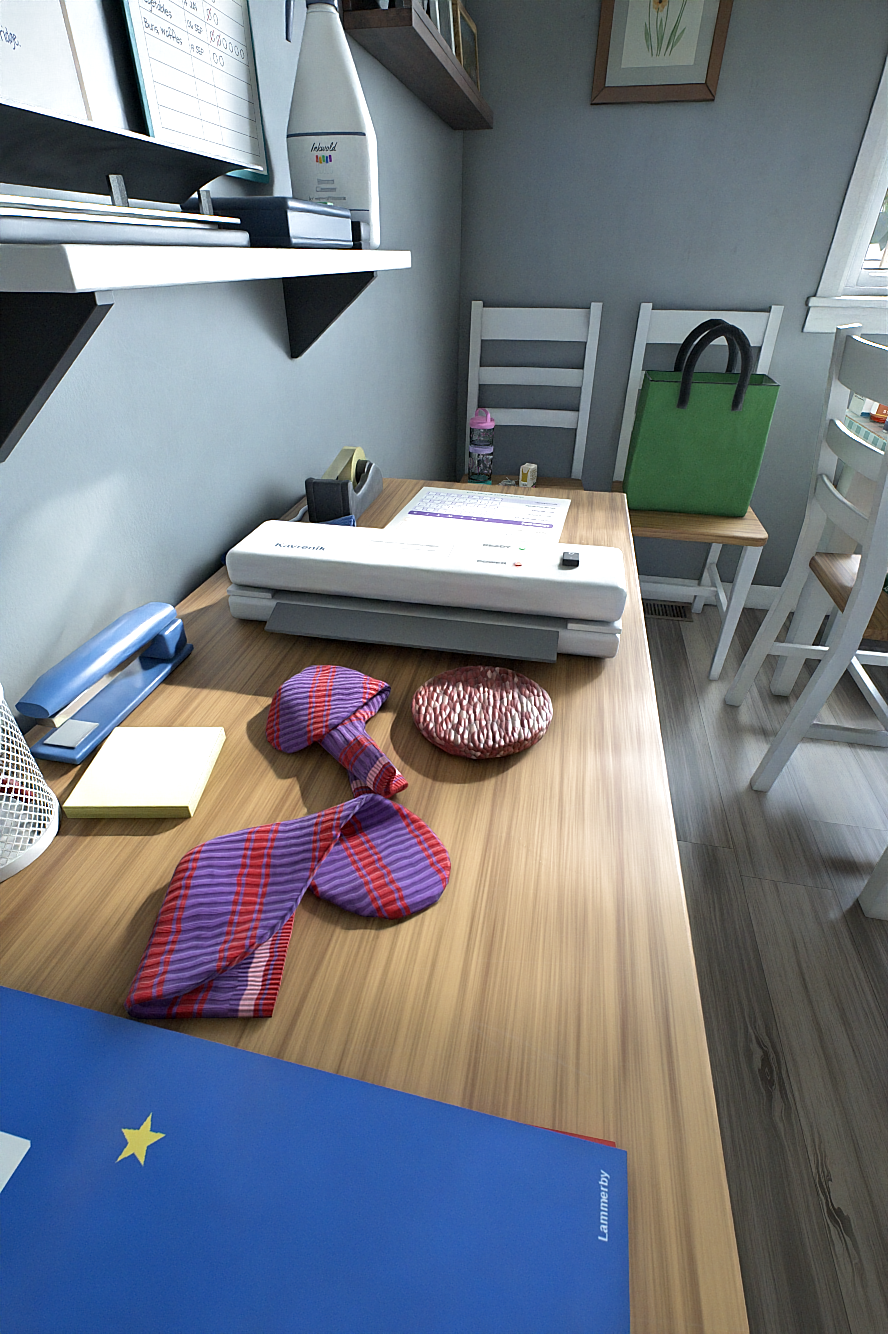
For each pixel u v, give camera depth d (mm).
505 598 510
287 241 522
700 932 1154
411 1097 244
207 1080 249
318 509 773
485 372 1887
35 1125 236
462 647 506
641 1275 209
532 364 1934
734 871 1268
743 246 1673
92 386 488
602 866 348
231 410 691
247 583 555
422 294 1442
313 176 695
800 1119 904
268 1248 207
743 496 1643
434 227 1479
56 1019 269
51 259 271
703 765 1531
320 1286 199
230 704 472
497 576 507
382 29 856
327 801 389
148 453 562
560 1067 262
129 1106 241
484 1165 226
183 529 629
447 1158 228
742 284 1719
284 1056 265
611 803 388
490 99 1611
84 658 425
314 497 765
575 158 1642
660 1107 250
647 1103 251
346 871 338
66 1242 208
